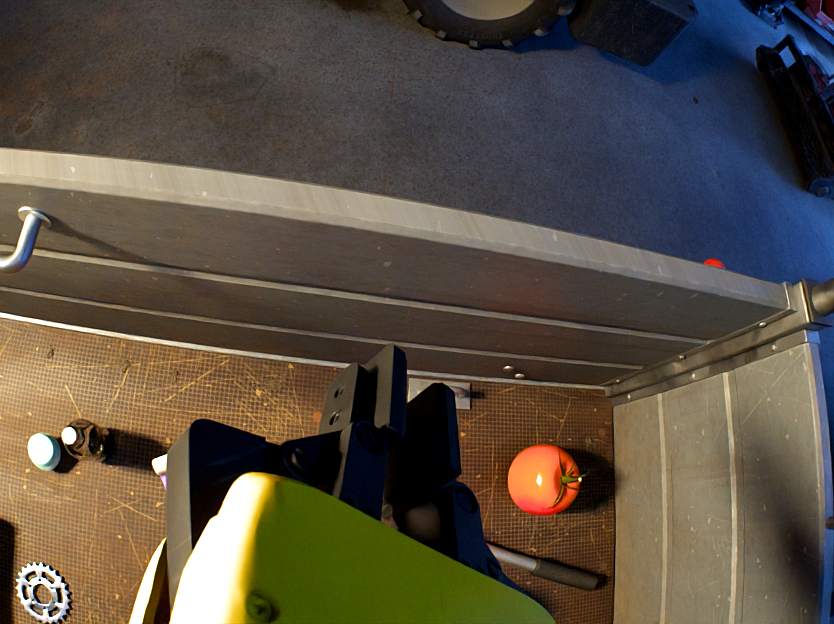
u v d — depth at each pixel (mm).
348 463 116
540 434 626
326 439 124
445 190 1385
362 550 89
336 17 1506
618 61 1878
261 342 517
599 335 464
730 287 366
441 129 1457
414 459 154
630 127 1738
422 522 141
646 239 1559
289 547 78
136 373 509
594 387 674
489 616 99
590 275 340
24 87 1111
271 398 547
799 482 362
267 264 338
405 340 491
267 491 85
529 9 1443
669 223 1623
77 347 495
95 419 478
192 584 68
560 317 420
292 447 113
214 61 1318
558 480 532
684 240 1620
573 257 324
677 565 486
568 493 532
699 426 506
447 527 130
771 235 1828
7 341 467
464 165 1435
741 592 392
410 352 531
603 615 563
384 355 166
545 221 1452
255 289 381
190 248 317
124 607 418
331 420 148
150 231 294
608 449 646
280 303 407
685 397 536
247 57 1354
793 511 360
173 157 1186
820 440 353
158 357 523
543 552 573
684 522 495
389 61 1497
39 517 419
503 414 621
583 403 658
